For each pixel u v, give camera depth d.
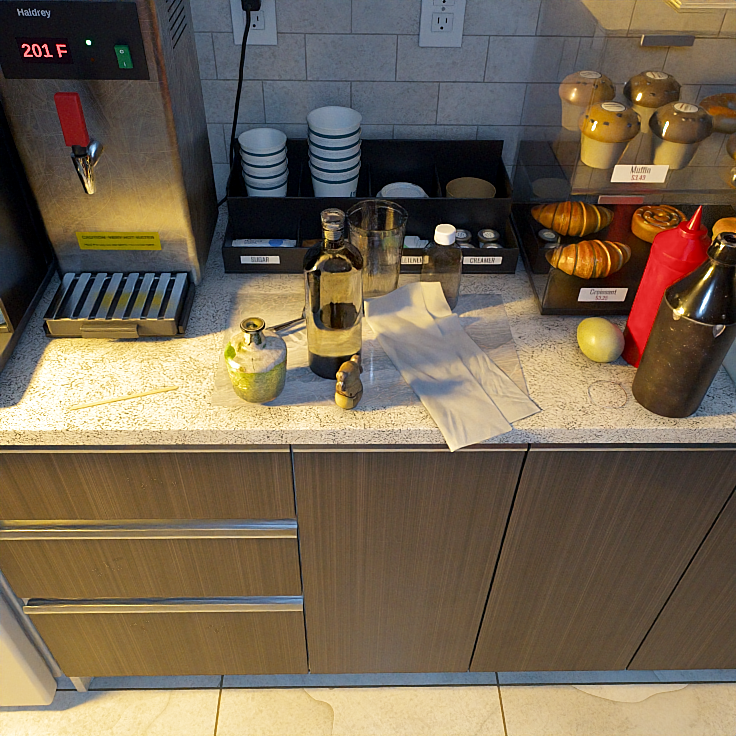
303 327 1.053
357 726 1.493
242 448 0.964
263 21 1.114
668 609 1.297
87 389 0.949
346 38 1.139
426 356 1.006
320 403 0.936
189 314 1.057
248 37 1.131
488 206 1.191
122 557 1.146
